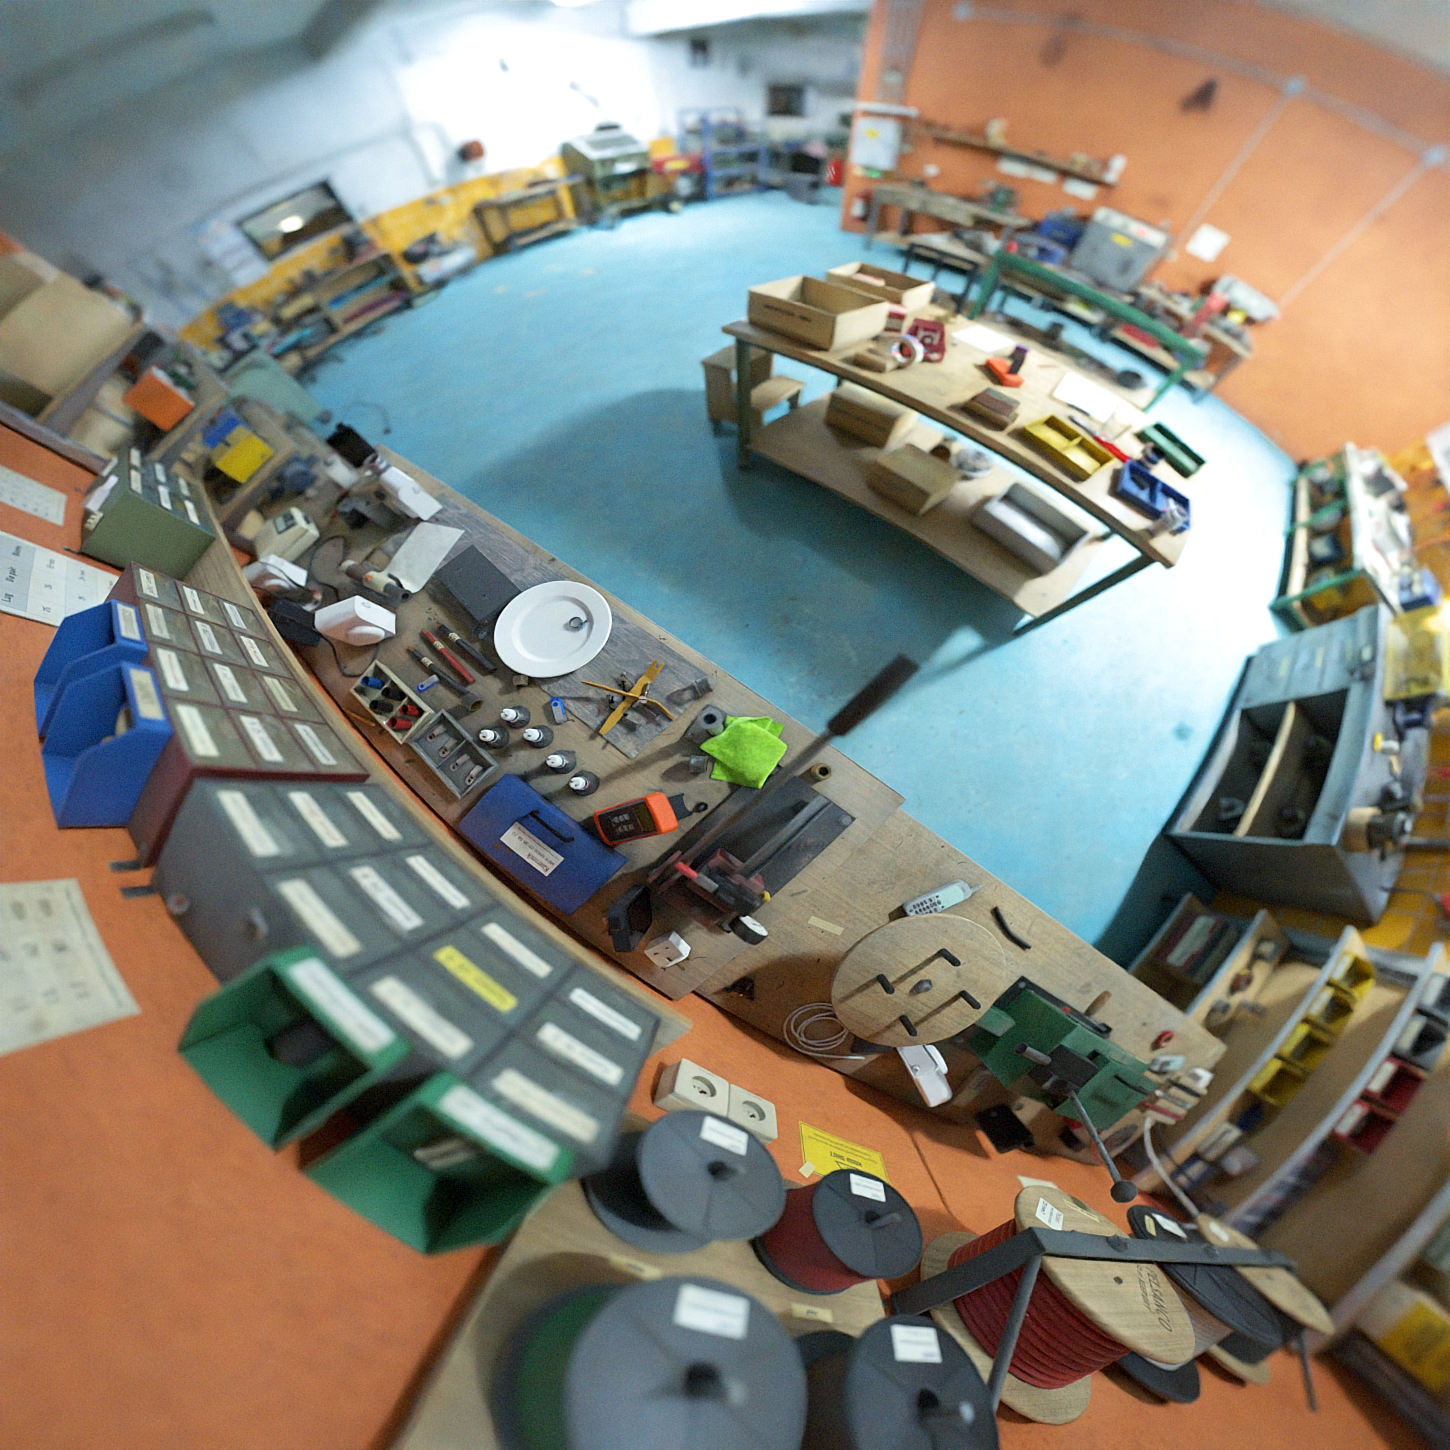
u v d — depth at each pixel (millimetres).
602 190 2287
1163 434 985
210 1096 108
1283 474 2029
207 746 253
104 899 152
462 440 1972
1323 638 1191
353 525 859
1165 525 849
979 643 1720
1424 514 939
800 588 1765
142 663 241
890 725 1663
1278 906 1127
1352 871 697
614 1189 222
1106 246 1330
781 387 1749
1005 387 1003
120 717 209
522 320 2247
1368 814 657
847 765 765
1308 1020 552
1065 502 1864
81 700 177
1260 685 1486
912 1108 699
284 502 1257
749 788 748
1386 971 502
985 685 1689
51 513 237
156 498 386
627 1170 251
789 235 2593
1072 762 1629
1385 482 1019
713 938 713
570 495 1868
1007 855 1567
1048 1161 601
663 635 810
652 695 787
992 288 1820
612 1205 202
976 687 1687
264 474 807
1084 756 1633
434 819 746
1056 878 1545
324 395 2191
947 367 1016
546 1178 143
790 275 2335
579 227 2819
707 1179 227
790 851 729
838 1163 422
